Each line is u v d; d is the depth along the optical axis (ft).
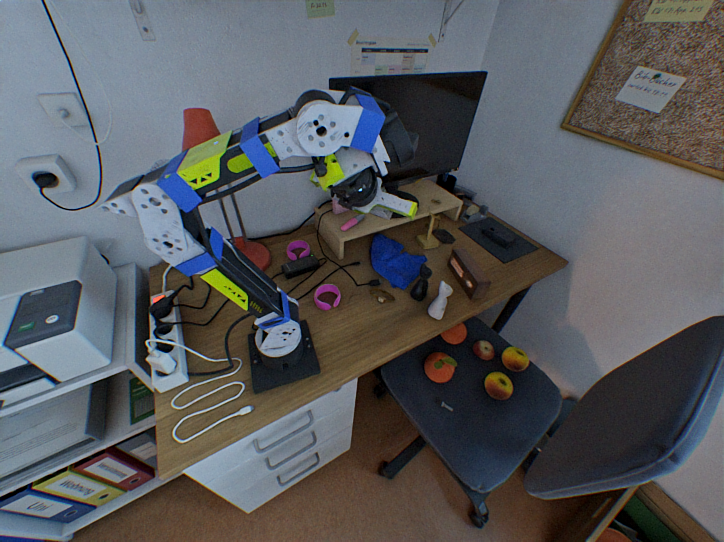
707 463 2.659
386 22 2.602
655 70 2.178
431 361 2.786
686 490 2.872
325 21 2.366
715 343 1.473
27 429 2.357
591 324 3.191
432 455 3.780
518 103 3.160
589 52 2.511
